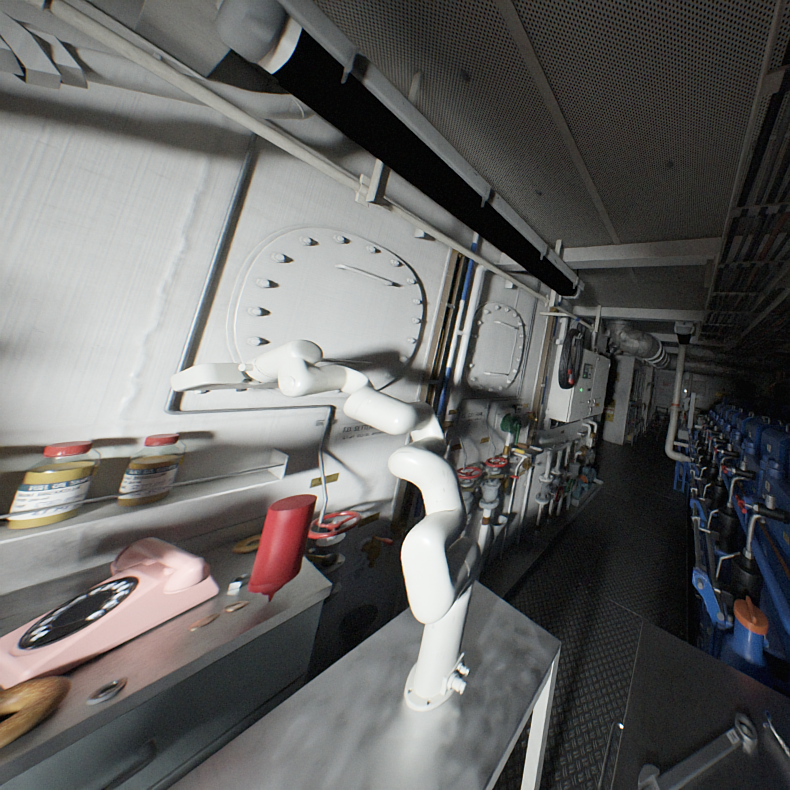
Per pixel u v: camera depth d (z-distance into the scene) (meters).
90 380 0.536
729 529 1.138
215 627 0.522
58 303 0.501
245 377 0.615
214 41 0.534
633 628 1.512
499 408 1.732
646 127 0.670
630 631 1.491
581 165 0.822
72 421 0.524
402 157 0.584
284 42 0.401
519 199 1.046
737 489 1.509
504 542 1.951
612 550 2.168
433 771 0.460
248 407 0.734
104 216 0.531
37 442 0.498
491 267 1.144
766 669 0.659
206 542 0.688
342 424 0.941
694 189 0.852
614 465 4.294
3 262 0.458
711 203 0.902
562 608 1.569
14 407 0.477
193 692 0.474
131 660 0.455
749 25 0.459
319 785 0.428
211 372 0.560
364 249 0.923
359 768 0.451
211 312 0.661
